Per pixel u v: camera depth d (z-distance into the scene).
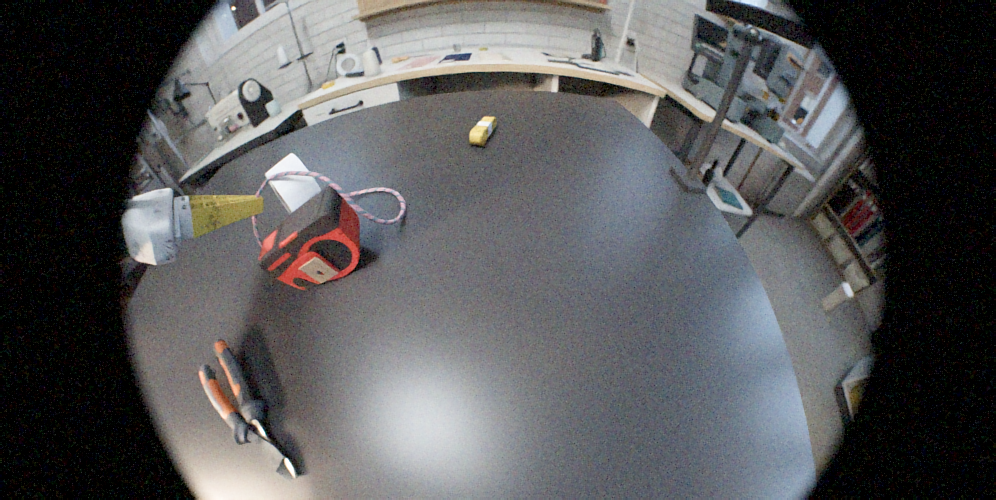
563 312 0.217
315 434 0.139
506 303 0.222
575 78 1.020
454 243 0.260
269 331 0.189
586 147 0.387
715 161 0.941
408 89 0.727
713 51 0.521
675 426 0.148
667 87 0.768
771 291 1.021
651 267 0.245
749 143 1.135
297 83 0.863
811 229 1.520
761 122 0.652
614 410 0.165
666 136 1.282
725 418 0.141
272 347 0.179
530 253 0.254
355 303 0.217
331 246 0.198
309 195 0.205
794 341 0.789
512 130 0.413
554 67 0.604
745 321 0.199
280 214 0.299
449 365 0.189
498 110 0.475
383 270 0.240
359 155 0.381
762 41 0.353
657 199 0.315
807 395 0.565
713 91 0.658
